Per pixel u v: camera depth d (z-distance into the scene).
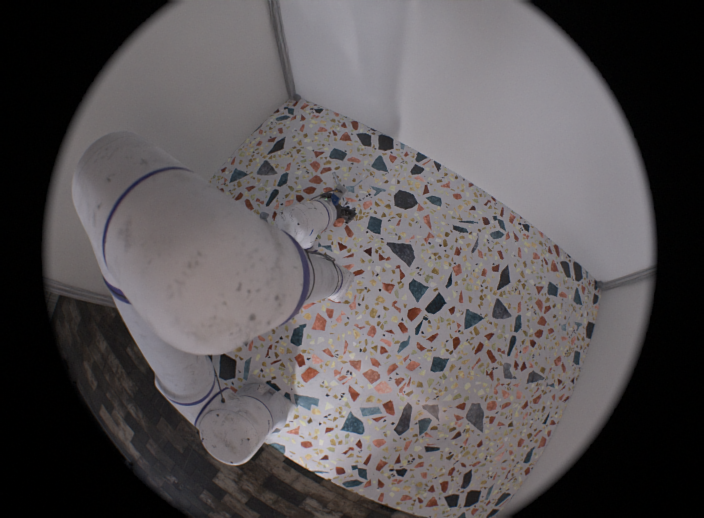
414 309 0.870
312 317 0.860
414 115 0.895
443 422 0.750
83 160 0.165
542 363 0.799
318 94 1.072
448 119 0.817
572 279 0.900
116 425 1.274
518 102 0.583
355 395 0.784
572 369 0.780
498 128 0.714
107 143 0.176
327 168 1.031
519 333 0.839
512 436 0.714
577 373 0.773
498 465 0.678
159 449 1.266
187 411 0.498
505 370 0.799
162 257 0.135
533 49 0.411
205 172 0.969
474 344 0.832
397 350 0.829
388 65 0.747
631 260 0.642
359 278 0.901
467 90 0.666
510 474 0.657
